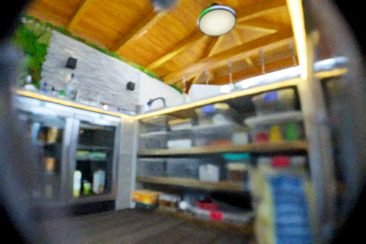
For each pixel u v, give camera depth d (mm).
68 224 209
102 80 2482
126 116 1738
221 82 3748
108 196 1480
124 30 2622
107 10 2234
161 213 1394
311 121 502
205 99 1283
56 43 2000
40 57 1830
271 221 571
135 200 1545
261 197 652
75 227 1056
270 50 3088
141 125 1832
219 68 3767
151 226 1161
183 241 930
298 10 467
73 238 197
